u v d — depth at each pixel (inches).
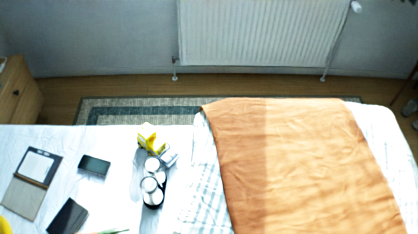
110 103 70.57
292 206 29.04
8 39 64.91
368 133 35.72
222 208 29.02
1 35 61.19
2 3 55.90
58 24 63.63
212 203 28.88
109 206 31.55
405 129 67.48
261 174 31.56
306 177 31.33
